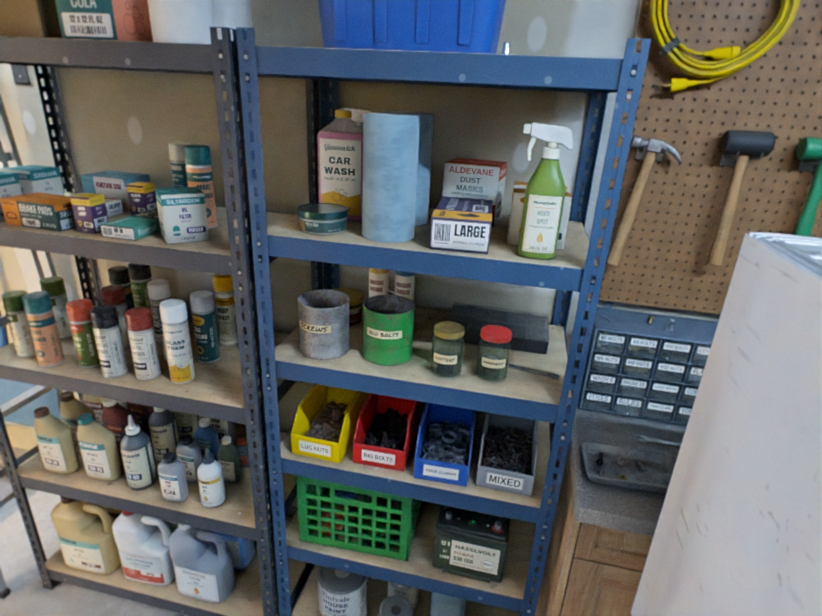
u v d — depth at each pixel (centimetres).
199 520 155.1
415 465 131.9
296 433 140.8
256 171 109.3
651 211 136.6
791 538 55.2
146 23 115.6
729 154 123.6
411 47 101.9
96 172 158.7
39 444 164.9
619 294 146.6
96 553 176.8
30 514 177.0
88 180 153.6
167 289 161.5
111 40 106.5
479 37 99.2
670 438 136.4
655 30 117.5
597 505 112.5
